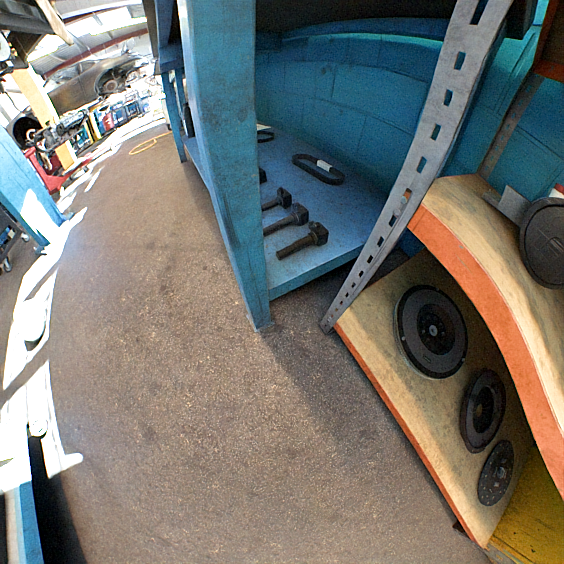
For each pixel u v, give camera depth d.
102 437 0.309
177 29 0.193
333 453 0.382
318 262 0.447
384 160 0.617
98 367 0.440
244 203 0.199
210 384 0.471
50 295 0.548
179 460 0.340
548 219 0.072
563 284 0.066
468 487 0.163
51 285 0.580
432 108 0.087
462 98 0.057
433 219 0.152
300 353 0.530
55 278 0.605
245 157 0.155
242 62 0.078
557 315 0.089
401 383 0.376
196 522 0.217
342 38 0.324
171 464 0.327
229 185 0.172
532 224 0.099
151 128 2.153
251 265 0.298
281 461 0.371
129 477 0.257
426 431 0.305
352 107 0.580
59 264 0.657
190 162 1.142
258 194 0.199
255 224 0.234
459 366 0.359
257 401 0.456
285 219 0.478
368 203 0.588
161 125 2.151
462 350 0.381
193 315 0.573
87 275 0.629
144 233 0.760
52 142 0.737
